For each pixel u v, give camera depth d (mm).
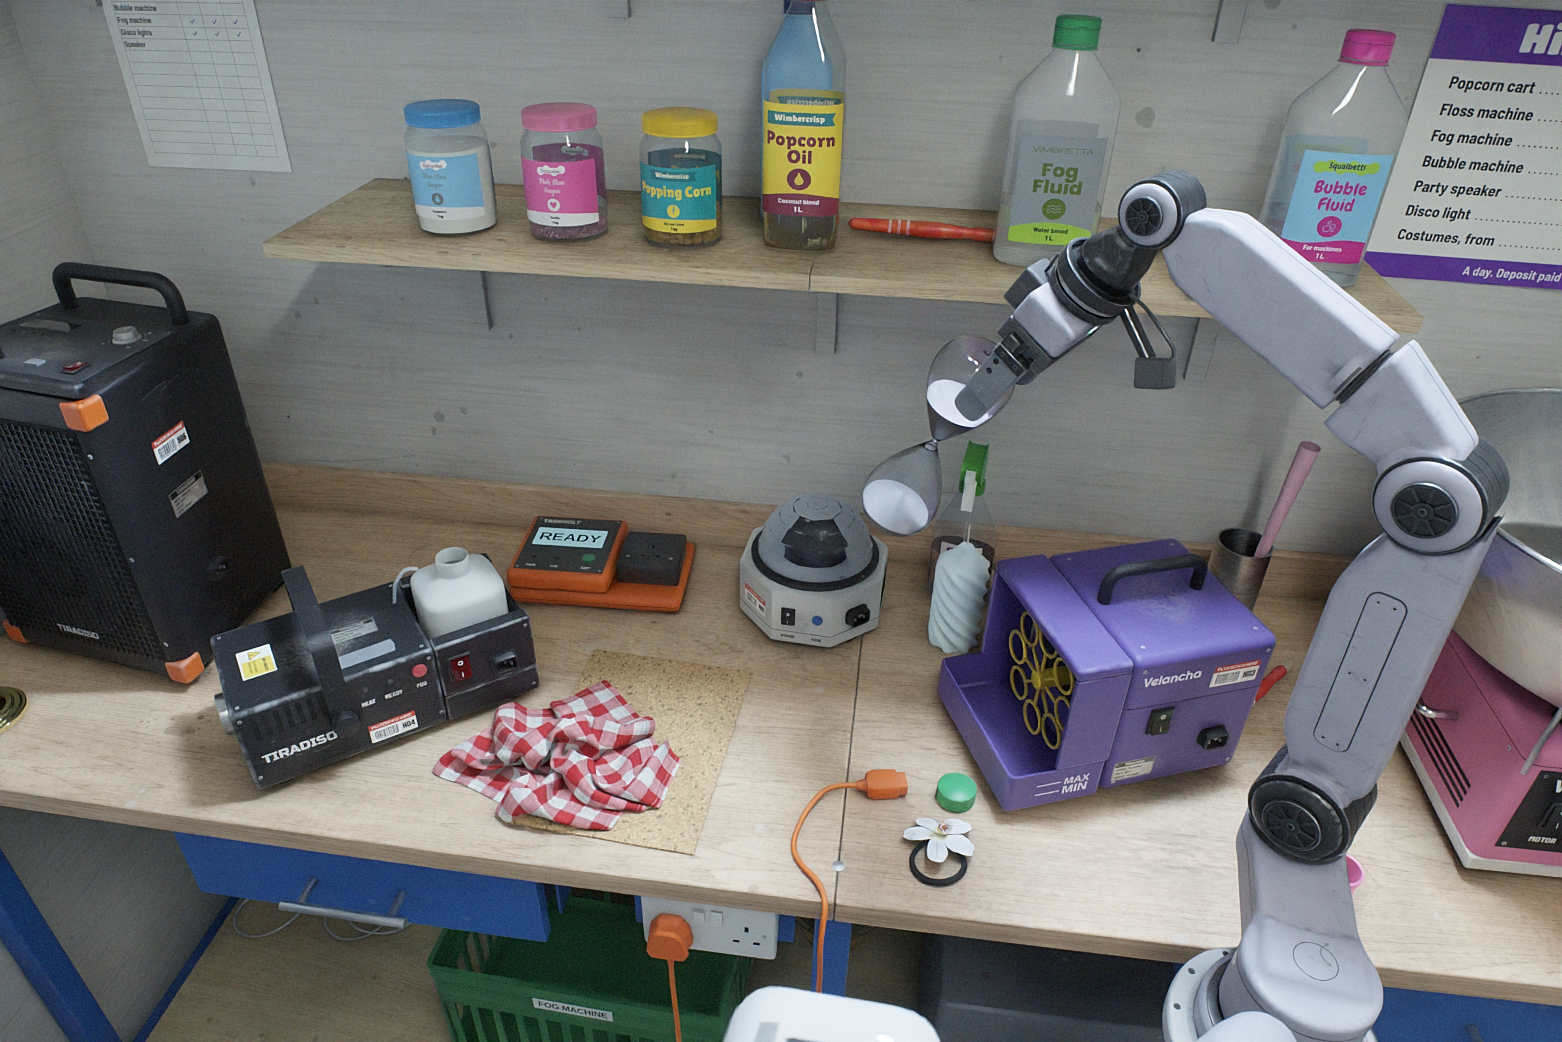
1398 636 699
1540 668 932
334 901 1191
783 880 1036
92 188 1378
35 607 1247
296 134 1298
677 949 1068
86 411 1039
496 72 1223
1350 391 663
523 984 1446
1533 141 1105
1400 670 707
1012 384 827
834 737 1206
